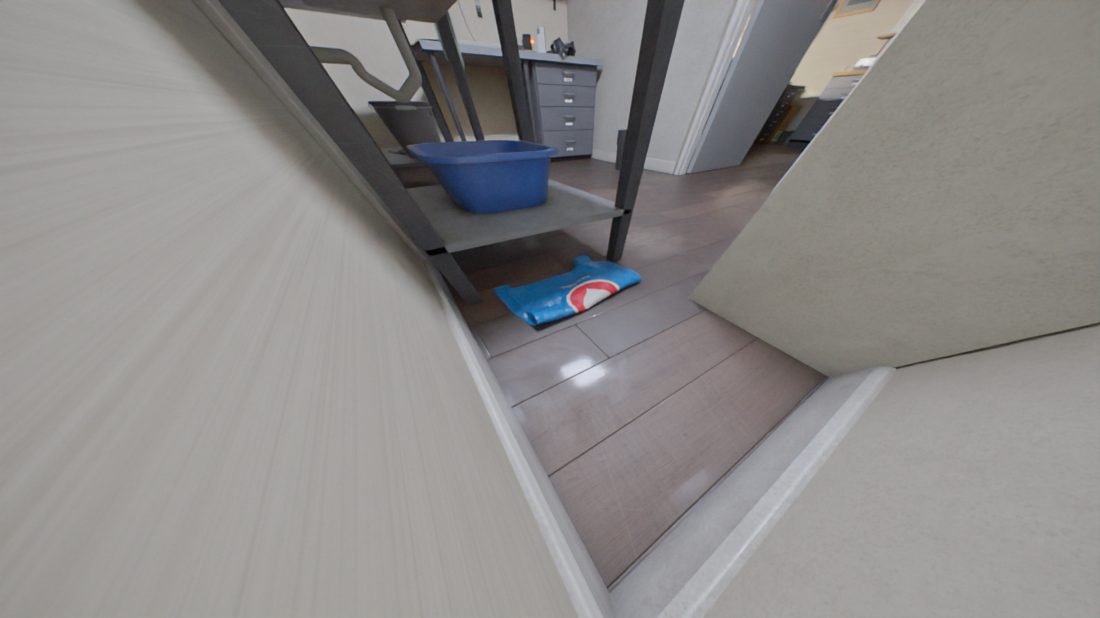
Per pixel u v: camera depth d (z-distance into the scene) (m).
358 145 0.272
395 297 0.242
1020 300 0.233
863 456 0.227
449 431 0.169
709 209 1.165
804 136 3.105
